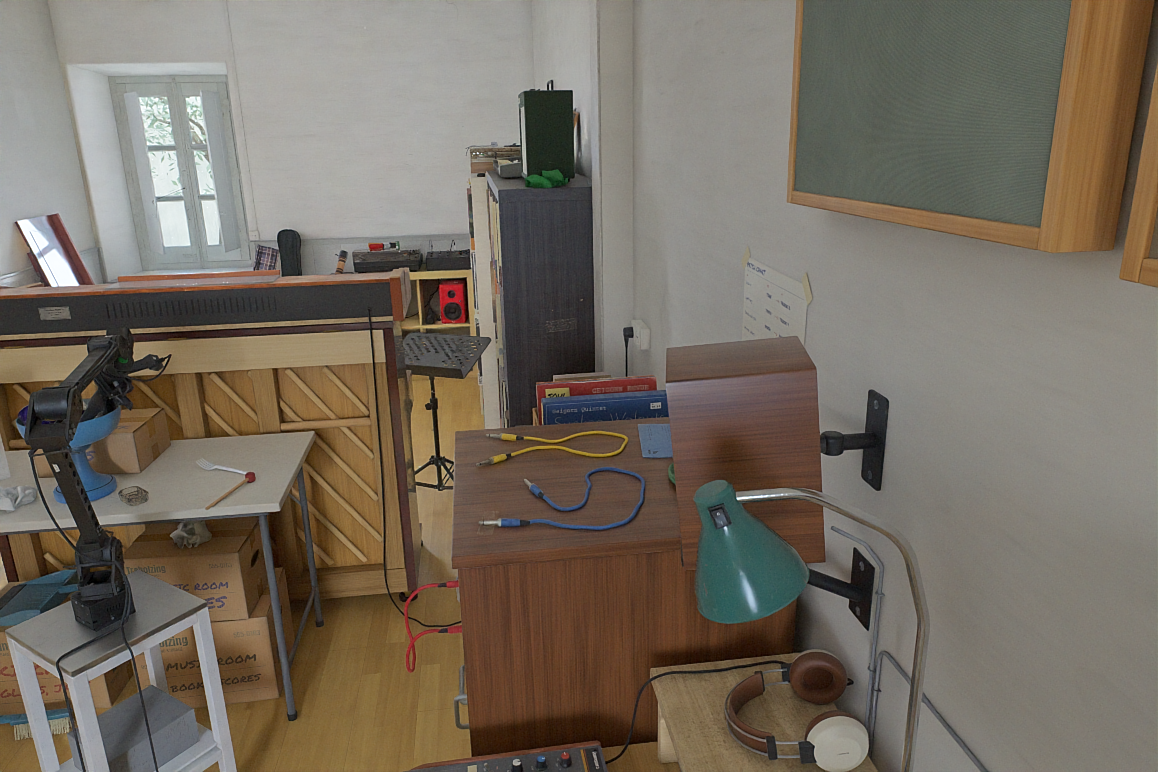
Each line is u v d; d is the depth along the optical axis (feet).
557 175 9.106
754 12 4.723
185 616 6.418
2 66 15.526
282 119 18.685
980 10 2.346
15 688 8.263
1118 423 2.209
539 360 9.565
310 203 19.291
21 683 6.328
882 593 3.593
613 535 4.169
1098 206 2.094
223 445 8.836
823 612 4.257
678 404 3.271
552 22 14.762
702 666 4.153
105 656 5.914
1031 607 2.611
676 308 6.967
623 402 6.436
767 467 3.309
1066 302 2.375
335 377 9.341
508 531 4.236
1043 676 2.574
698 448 3.317
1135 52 1.993
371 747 7.802
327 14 18.190
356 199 19.405
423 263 19.923
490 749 4.361
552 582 4.120
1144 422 2.122
